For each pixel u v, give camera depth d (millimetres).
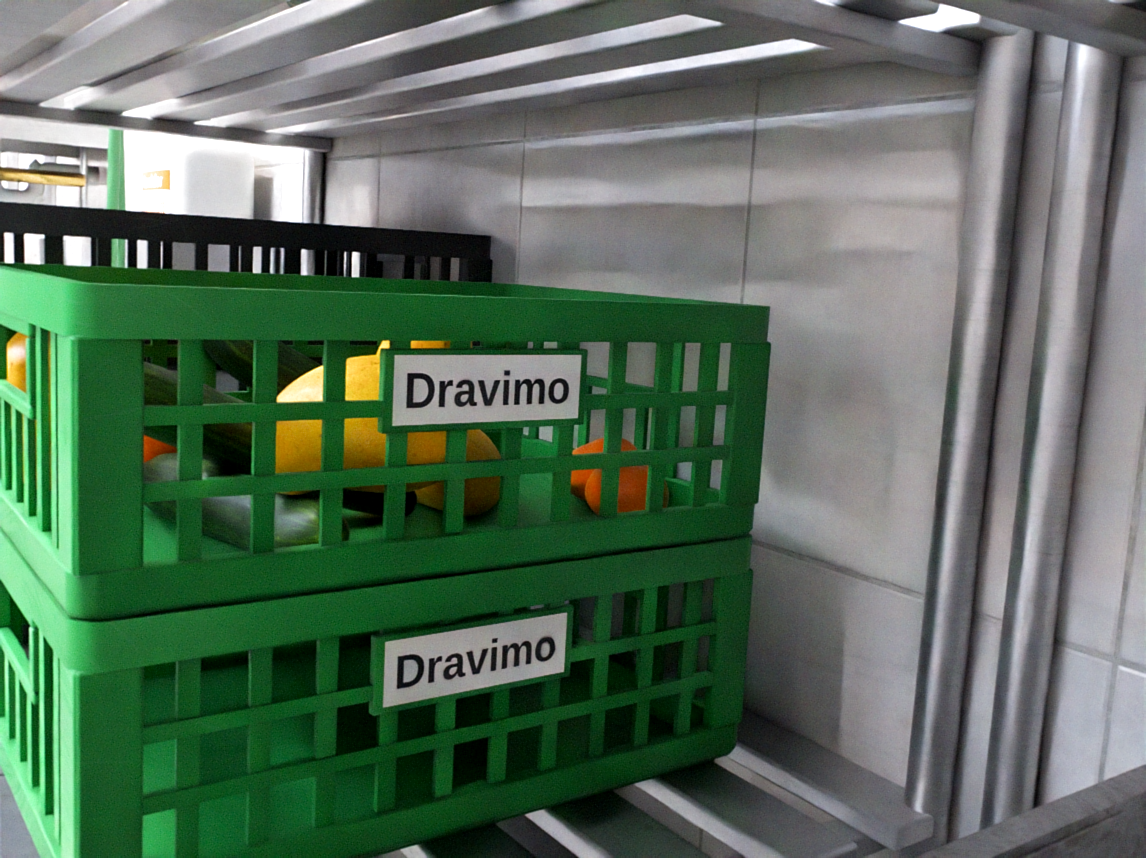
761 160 789
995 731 626
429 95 954
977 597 659
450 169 1146
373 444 554
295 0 740
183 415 485
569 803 656
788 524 780
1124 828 407
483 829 620
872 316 714
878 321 710
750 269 801
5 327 619
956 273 663
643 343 902
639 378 908
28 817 568
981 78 619
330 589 537
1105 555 594
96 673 478
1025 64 609
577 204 969
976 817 664
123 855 496
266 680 526
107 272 731
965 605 650
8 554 590
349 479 534
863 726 732
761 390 683
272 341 504
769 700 801
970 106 651
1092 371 597
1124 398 583
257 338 497
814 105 748
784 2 536
